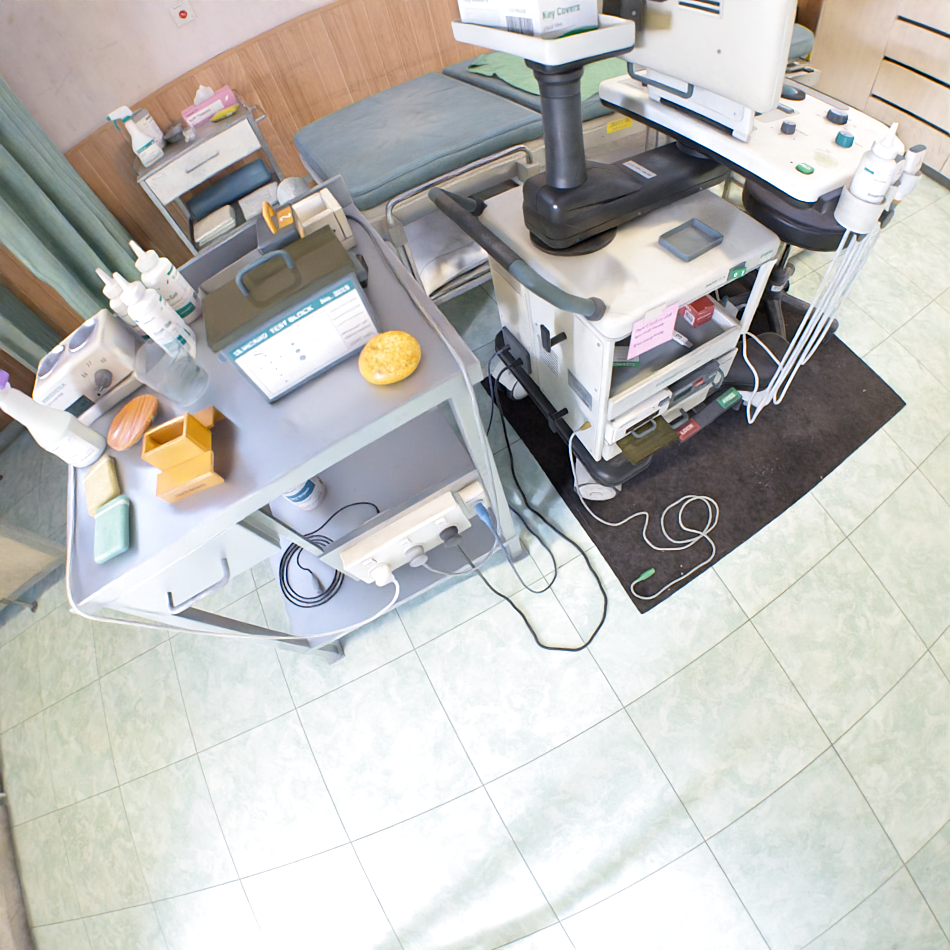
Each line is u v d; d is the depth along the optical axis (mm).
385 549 778
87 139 1351
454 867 910
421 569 1107
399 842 960
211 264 711
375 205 1028
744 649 1004
